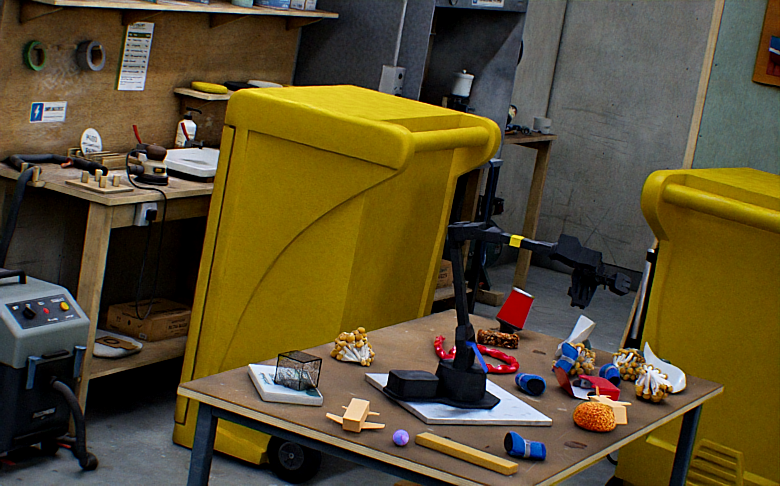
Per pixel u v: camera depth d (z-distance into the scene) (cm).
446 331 526.8
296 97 610.6
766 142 706.0
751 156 709.3
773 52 694.4
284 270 609.6
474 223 445.8
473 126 651.5
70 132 663.9
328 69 793.0
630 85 1046.2
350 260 598.1
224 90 719.9
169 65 710.2
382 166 587.6
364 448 403.9
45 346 571.9
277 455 613.3
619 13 1045.4
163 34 701.4
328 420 417.7
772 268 571.7
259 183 608.6
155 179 638.1
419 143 596.6
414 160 626.8
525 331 544.2
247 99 605.8
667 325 599.0
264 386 428.5
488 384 468.2
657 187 581.7
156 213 622.5
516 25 856.3
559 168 1071.6
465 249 884.5
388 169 586.7
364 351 473.4
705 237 587.7
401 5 773.5
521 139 908.4
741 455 581.3
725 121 713.1
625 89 1047.8
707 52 713.9
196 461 430.6
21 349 561.0
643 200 585.4
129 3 644.6
